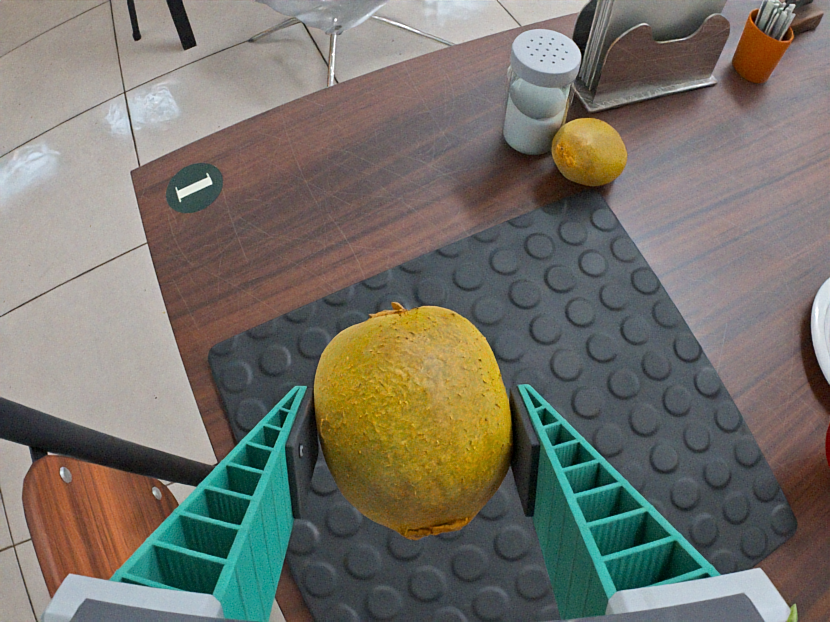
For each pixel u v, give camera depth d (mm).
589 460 123
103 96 1471
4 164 1387
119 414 1115
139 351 1170
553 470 117
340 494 334
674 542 91
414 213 414
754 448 342
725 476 335
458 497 136
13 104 1485
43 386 1134
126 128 1417
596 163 385
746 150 444
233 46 1531
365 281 388
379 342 143
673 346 370
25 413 285
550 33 369
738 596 55
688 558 87
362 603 309
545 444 127
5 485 1041
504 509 331
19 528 1006
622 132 446
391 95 459
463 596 311
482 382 142
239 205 417
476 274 390
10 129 1441
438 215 413
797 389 362
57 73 1527
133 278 1238
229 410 353
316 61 1495
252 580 95
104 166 1367
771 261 402
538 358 367
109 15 1630
